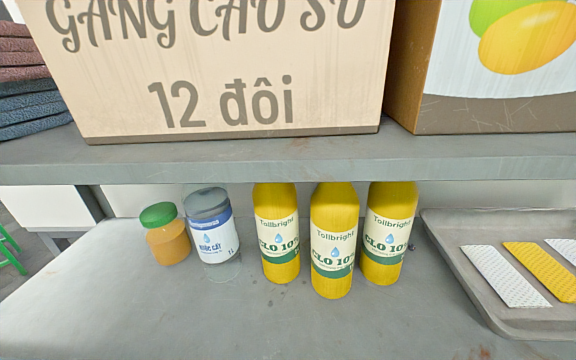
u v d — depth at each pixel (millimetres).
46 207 728
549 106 195
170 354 361
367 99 205
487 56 180
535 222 567
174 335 385
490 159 169
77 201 712
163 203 513
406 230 384
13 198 715
